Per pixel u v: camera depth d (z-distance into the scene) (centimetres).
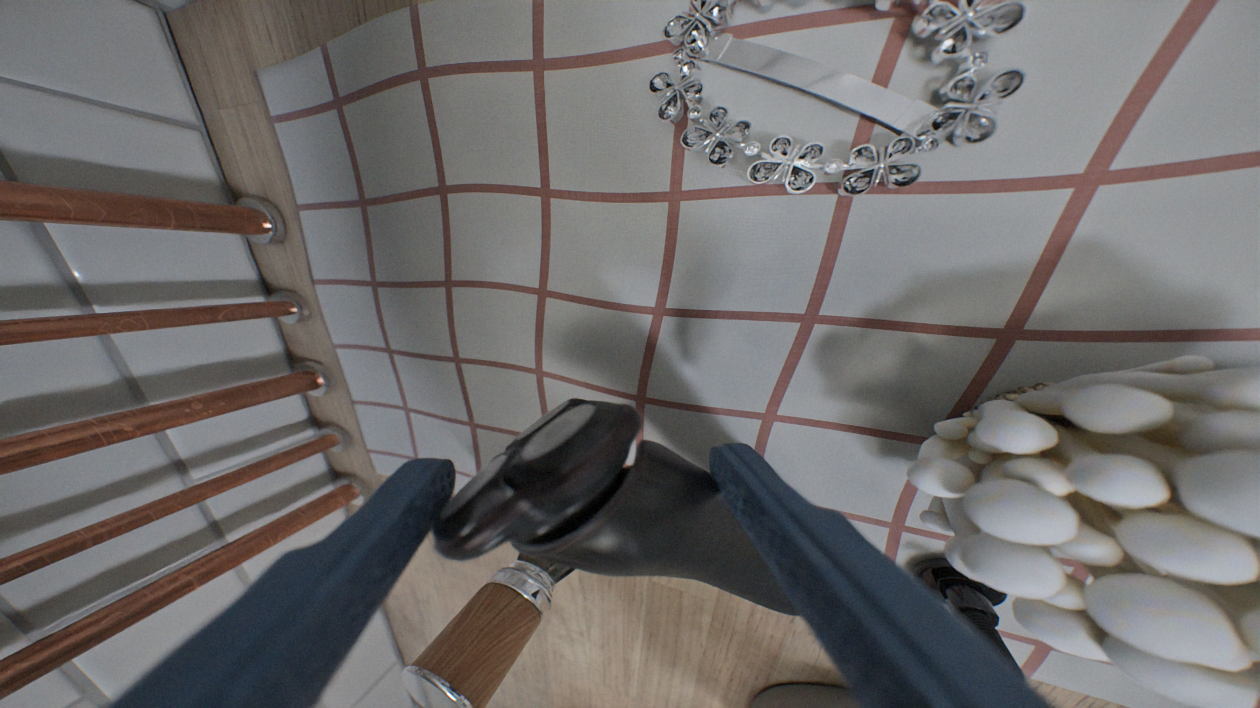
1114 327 10.6
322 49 16.8
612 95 13.1
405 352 22.8
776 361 14.6
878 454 14.5
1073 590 8.3
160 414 19.9
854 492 15.4
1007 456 10.0
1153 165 9.2
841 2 10.1
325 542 6.2
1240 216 9.0
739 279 13.9
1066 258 10.4
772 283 13.5
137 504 22.2
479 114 15.2
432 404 23.8
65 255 18.4
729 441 16.7
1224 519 5.9
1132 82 8.9
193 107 21.3
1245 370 7.9
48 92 17.1
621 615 25.0
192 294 22.6
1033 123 9.7
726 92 11.9
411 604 37.9
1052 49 9.1
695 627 22.6
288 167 20.4
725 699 24.3
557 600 27.3
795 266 13.0
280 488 29.2
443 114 15.8
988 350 11.9
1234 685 6.6
